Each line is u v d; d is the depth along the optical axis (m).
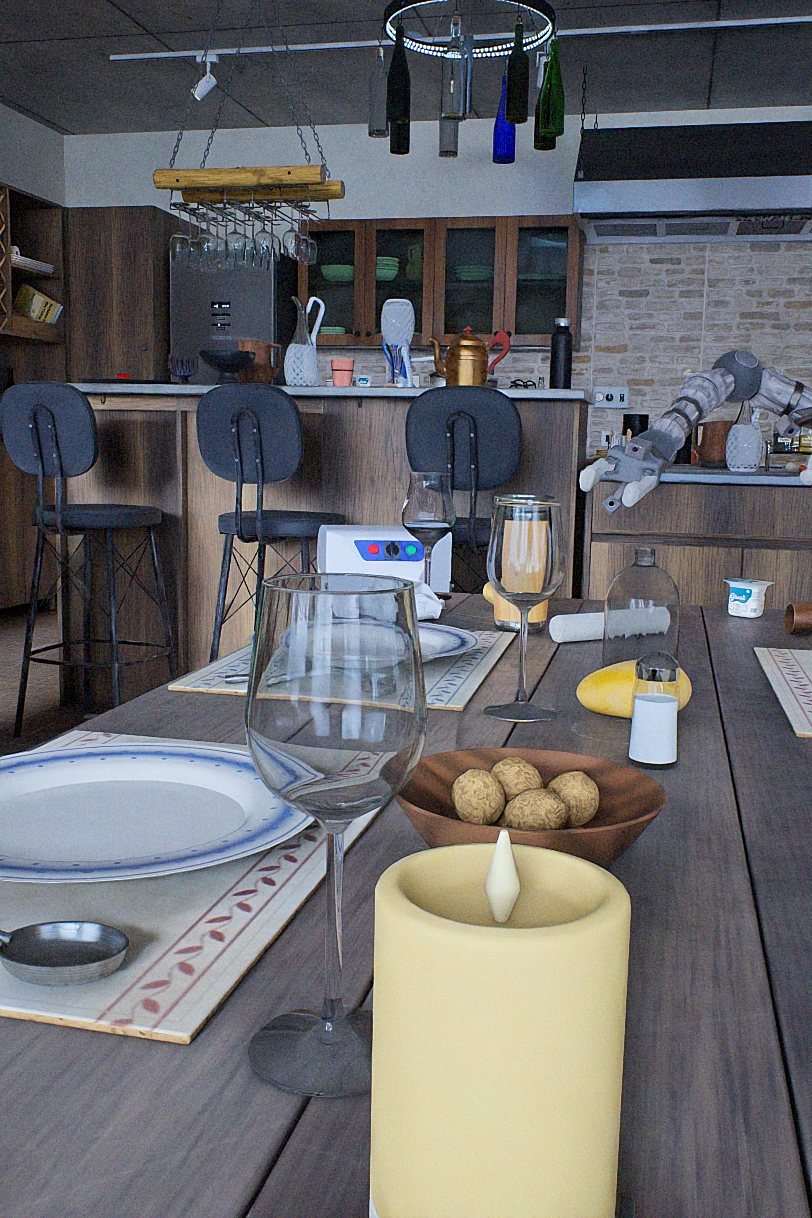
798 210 5.681
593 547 3.605
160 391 3.835
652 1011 0.501
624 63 5.436
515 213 6.453
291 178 4.142
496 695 1.114
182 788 0.759
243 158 6.757
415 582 1.632
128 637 4.162
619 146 5.617
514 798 0.629
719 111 6.144
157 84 5.921
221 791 0.750
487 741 0.943
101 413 4.066
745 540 3.542
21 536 5.927
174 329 6.283
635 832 0.608
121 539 4.115
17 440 3.548
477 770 0.654
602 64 5.457
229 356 3.809
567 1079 0.304
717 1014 0.499
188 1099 0.427
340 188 4.355
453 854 0.357
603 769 0.707
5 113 6.377
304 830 0.706
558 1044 0.301
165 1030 0.467
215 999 0.493
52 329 6.175
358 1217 0.364
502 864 0.327
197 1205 0.368
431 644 1.306
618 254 6.355
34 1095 0.427
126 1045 0.464
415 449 3.257
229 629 4.070
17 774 0.748
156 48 5.367
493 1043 0.299
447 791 0.703
